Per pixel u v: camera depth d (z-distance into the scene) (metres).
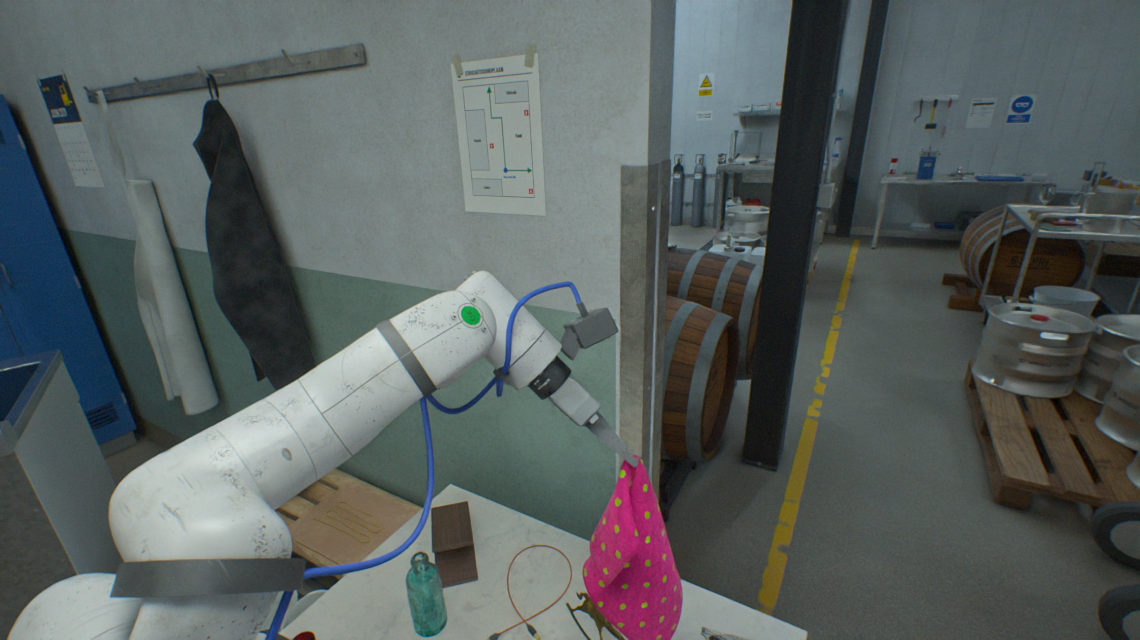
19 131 2.401
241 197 1.472
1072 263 3.631
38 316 2.447
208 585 0.316
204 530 0.328
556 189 1.027
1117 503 1.835
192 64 1.520
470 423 1.411
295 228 1.528
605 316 0.595
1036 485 2.060
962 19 5.396
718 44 6.640
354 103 1.234
